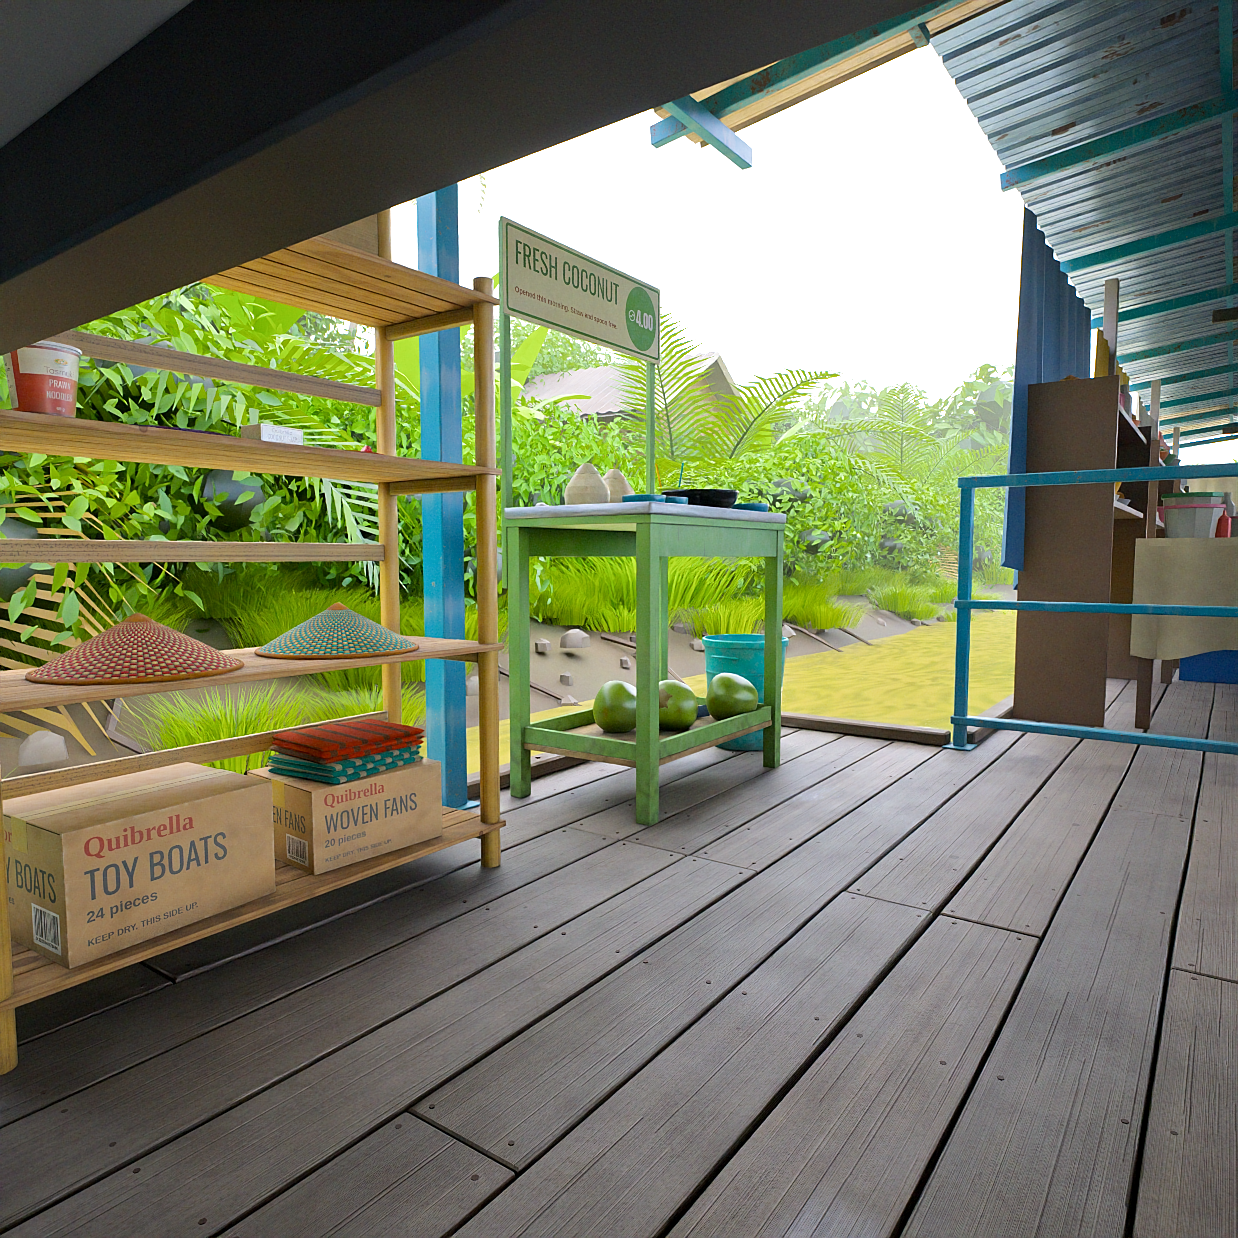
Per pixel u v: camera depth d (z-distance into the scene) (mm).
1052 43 3298
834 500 11883
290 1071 1157
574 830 2175
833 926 1605
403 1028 1260
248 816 1460
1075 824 2214
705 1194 931
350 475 1863
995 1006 1321
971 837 2114
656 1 111
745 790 2545
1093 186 4561
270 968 1445
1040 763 2868
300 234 190
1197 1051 1199
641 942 1541
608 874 1873
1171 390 10170
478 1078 1139
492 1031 1252
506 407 2405
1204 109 3717
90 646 1345
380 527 2041
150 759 1617
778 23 115
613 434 16684
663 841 2091
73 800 1376
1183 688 4498
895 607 13955
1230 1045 1213
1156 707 3997
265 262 1567
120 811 1316
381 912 1673
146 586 4758
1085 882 1818
